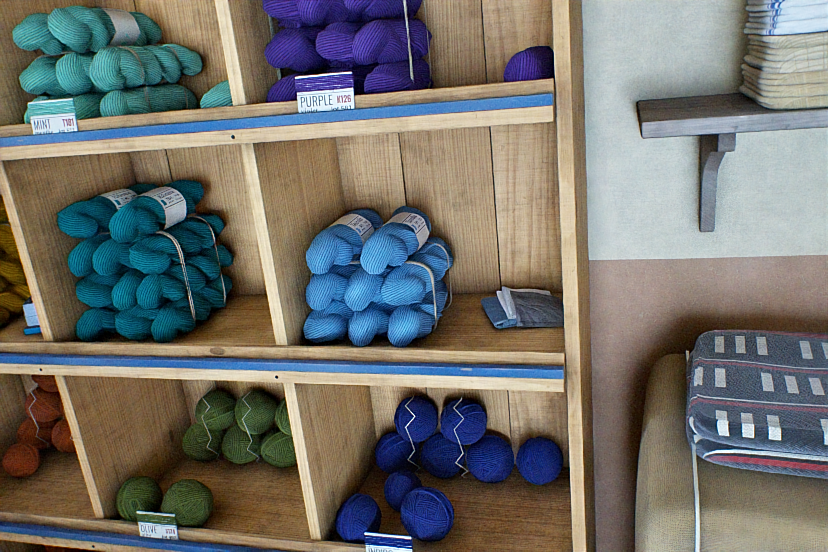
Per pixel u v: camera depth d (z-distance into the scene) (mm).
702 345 1188
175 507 1412
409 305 1240
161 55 1299
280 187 1189
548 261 1393
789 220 1268
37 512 1513
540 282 1412
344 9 1091
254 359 1207
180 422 1723
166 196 1351
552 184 1341
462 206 1401
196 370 1233
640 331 1408
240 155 1489
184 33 1430
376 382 1146
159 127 1093
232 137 1066
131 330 1348
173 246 1331
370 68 1194
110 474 1488
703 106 1085
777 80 954
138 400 1575
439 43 1308
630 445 1495
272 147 1163
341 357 1175
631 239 1352
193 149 1512
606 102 1280
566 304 1057
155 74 1280
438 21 1295
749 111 981
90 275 1373
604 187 1332
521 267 1412
